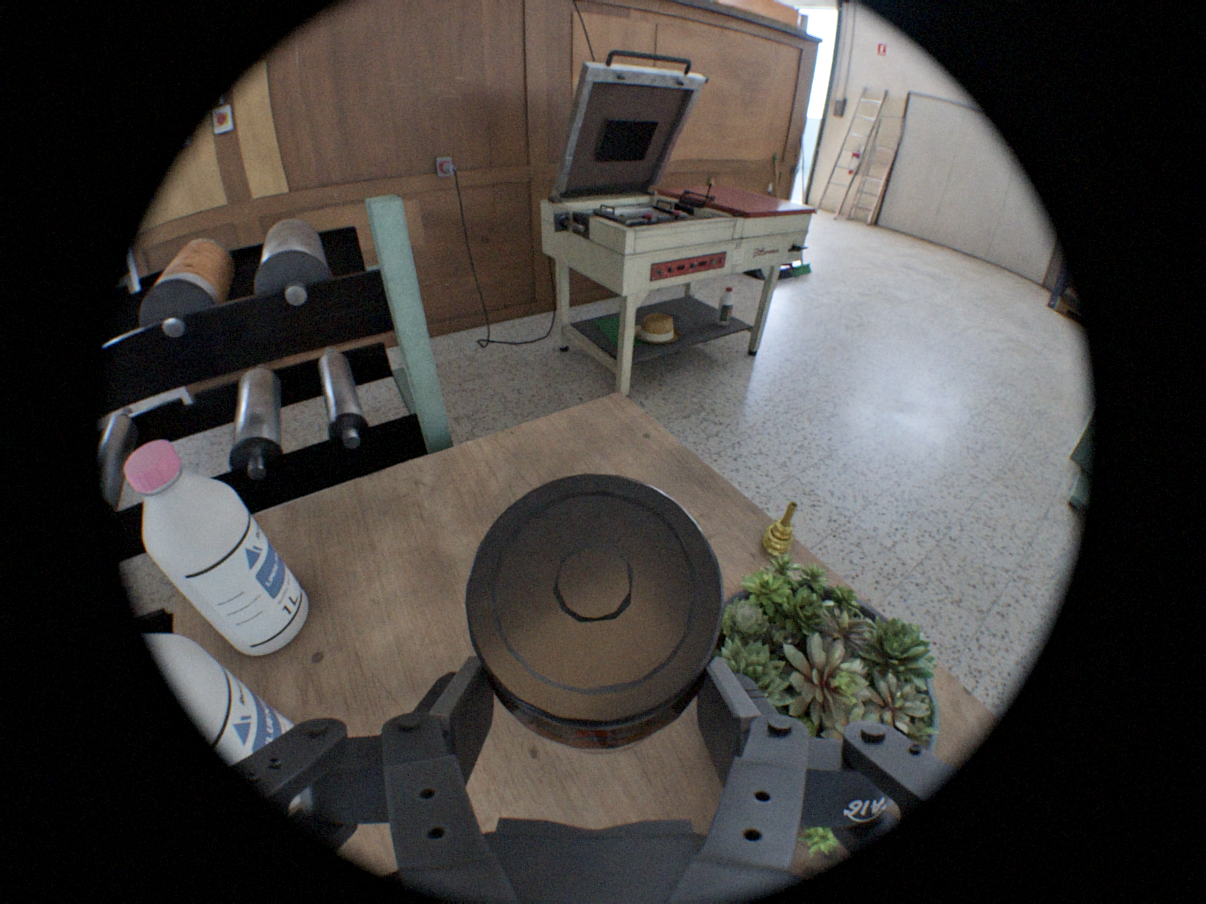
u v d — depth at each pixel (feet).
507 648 0.330
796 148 12.303
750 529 1.776
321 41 5.695
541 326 10.181
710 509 1.859
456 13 6.511
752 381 8.415
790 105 11.365
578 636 0.337
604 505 0.412
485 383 8.128
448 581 1.551
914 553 5.181
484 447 2.150
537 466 2.049
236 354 1.662
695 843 0.182
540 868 0.167
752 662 1.017
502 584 0.365
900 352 9.711
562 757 1.116
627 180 7.682
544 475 2.002
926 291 13.541
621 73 5.601
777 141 11.848
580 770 1.091
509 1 6.797
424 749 0.252
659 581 0.364
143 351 1.433
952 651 4.117
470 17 6.661
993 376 9.026
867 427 7.309
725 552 1.683
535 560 0.378
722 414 7.507
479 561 0.376
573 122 6.021
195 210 5.980
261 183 6.382
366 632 1.378
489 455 2.103
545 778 1.072
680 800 1.033
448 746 0.294
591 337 8.344
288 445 6.567
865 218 22.675
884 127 19.951
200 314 1.508
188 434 2.636
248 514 1.174
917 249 18.436
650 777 1.079
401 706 1.200
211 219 6.208
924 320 11.429
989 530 5.446
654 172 7.762
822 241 18.016
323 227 7.327
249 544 1.133
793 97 11.260
